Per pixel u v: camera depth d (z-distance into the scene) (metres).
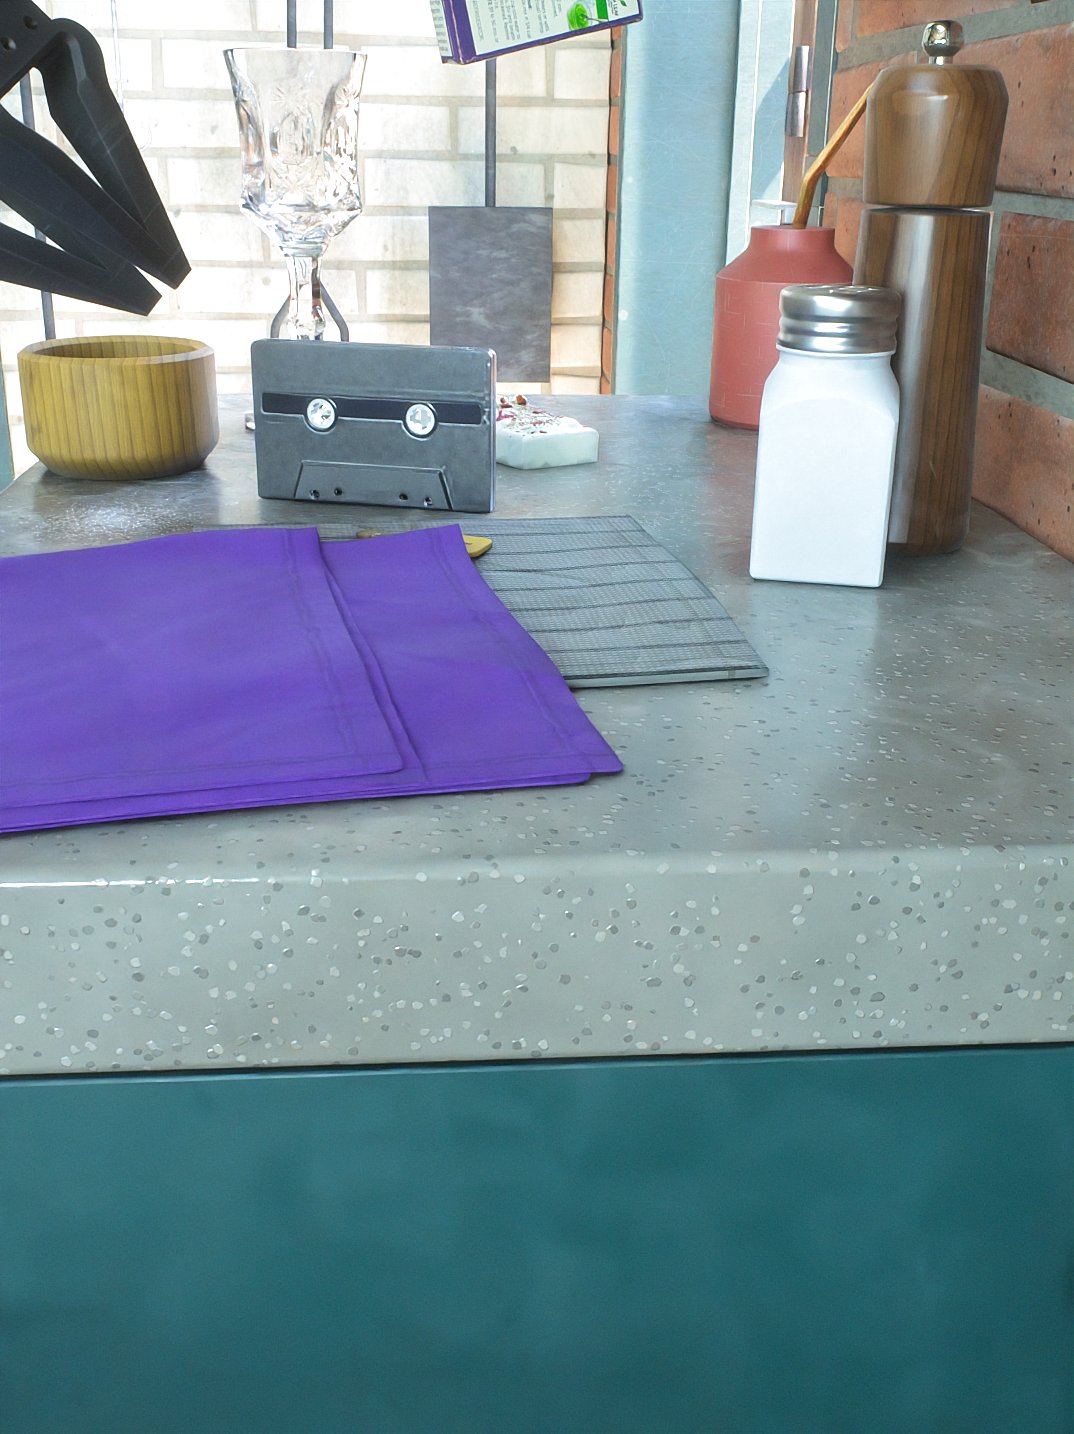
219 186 1.868
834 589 0.492
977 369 0.522
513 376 1.925
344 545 0.503
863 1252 0.345
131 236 0.442
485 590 0.470
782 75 1.732
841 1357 0.356
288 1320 0.339
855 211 0.802
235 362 1.947
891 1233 0.344
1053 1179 0.342
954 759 0.357
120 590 0.459
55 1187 0.321
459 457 0.578
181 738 0.349
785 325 0.480
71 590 0.460
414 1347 0.345
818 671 0.415
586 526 0.554
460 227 1.854
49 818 0.310
